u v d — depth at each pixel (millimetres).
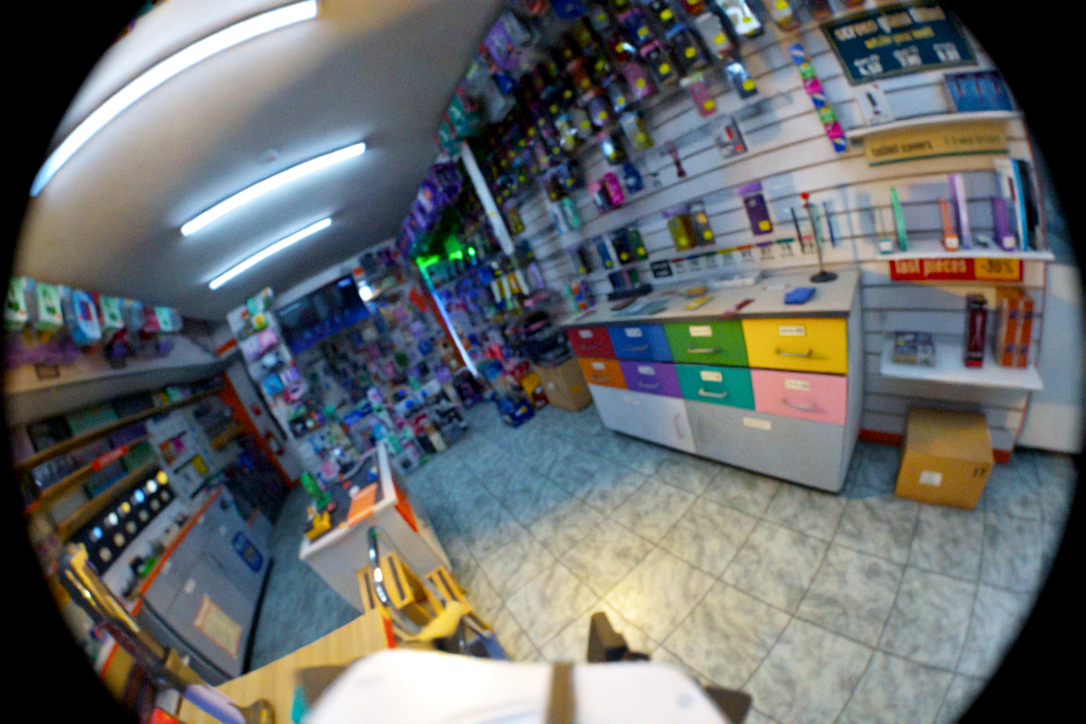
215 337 2755
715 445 1414
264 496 3049
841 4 298
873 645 410
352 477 1702
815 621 616
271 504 3110
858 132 510
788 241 1058
